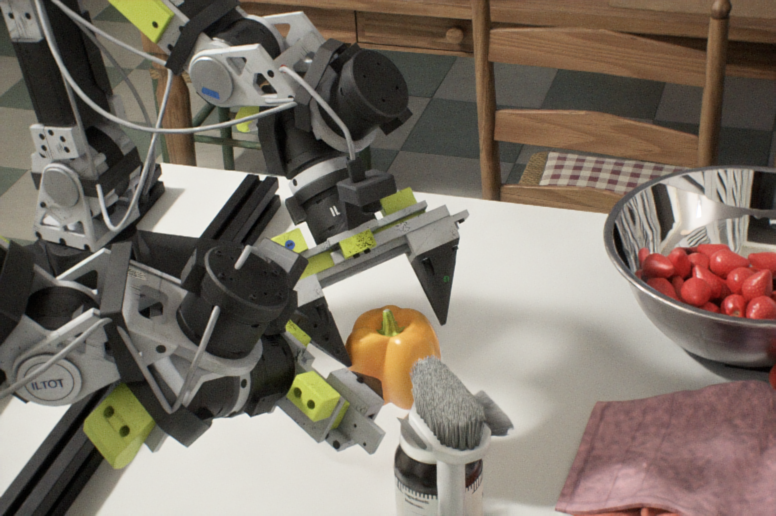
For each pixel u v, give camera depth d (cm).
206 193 162.7
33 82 121.5
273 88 111.3
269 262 93.2
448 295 113.6
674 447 118.4
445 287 113.5
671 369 130.1
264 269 89.2
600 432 121.9
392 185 106.1
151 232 147.0
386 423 125.4
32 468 116.6
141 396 87.7
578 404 126.4
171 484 119.9
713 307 133.0
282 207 159.1
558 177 237.1
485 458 120.7
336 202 111.5
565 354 132.8
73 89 122.6
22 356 85.0
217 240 145.0
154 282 90.1
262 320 86.3
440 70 385.1
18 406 130.2
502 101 367.0
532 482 117.9
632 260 136.1
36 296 89.3
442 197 159.2
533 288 142.6
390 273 146.3
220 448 123.6
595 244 149.1
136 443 89.3
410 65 388.8
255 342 88.6
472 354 133.6
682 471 115.8
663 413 122.0
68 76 111.2
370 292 143.5
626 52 187.9
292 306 88.0
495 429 93.6
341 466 120.8
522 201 211.6
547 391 128.2
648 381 128.7
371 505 116.4
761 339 120.9
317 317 111.1
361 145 111.2
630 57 188.1
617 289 141.7
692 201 140.9
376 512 115.7
